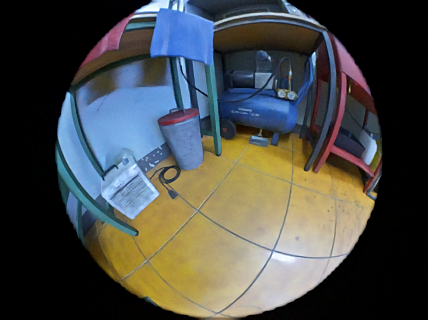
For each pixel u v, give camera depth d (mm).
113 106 266
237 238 257
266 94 502
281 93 422
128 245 170
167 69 433
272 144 678
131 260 113
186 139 437
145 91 393
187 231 285
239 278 130
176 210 357
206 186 456
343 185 256
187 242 249
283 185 405
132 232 208
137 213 302
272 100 488
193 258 199
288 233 226
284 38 235
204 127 929
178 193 429
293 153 584
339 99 159
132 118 389
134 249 167
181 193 428
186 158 498
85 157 166
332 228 134
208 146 739
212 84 384
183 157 491
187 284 105
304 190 351
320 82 355
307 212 262
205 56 212
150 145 539
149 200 358
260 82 495
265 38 317
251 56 639
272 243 215
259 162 554
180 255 203
